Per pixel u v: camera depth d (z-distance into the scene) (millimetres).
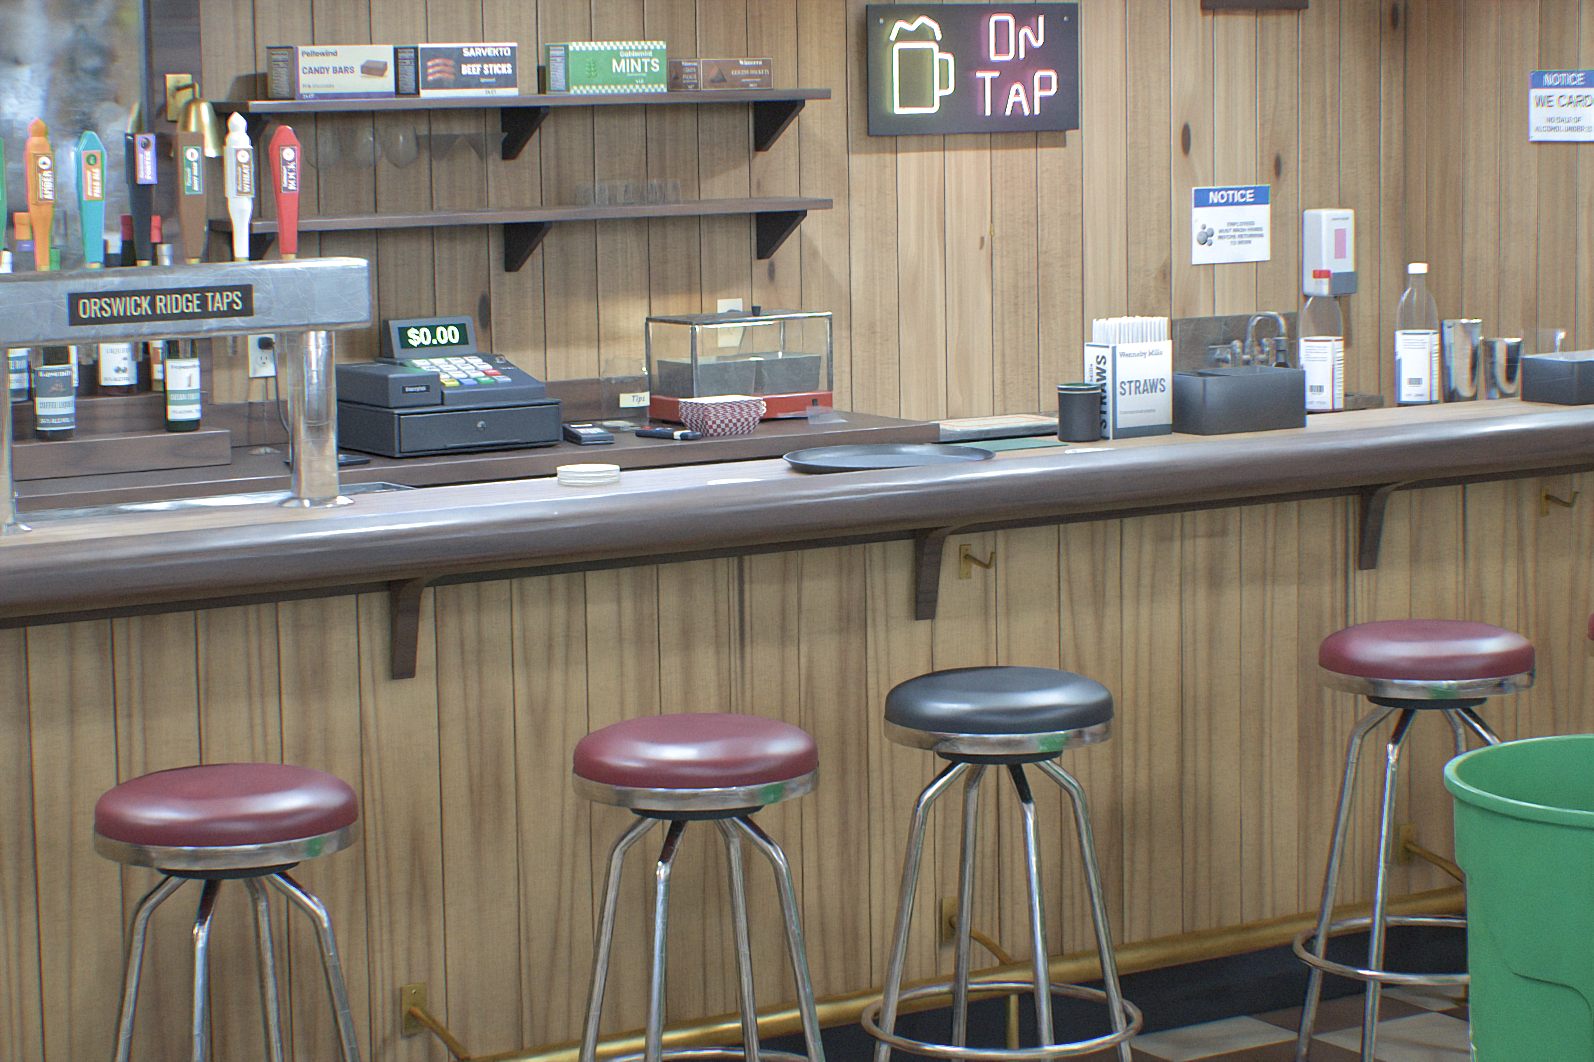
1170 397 6714
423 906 5932
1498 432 6574
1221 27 9768
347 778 5838
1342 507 6872
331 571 5382
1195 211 9775
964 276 9409
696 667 6160
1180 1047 6635
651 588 6099
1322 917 6422
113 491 7571
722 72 8743
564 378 8825
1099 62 9568
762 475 6185
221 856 4955
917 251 9326
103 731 5613
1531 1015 4901
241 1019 5782
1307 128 9955
